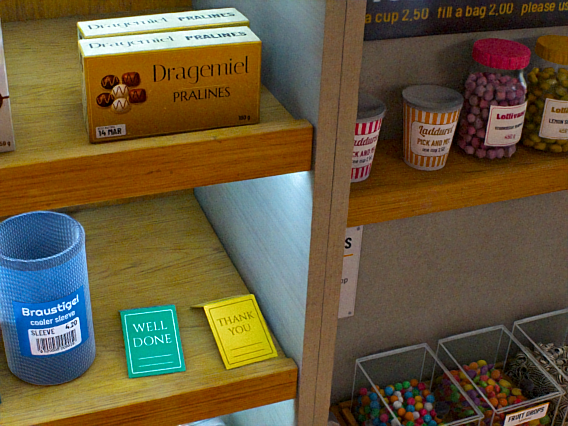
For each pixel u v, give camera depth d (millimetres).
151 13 992
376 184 1112
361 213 1069
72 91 780
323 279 788
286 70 750
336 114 702
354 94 698
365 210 1069
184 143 669
